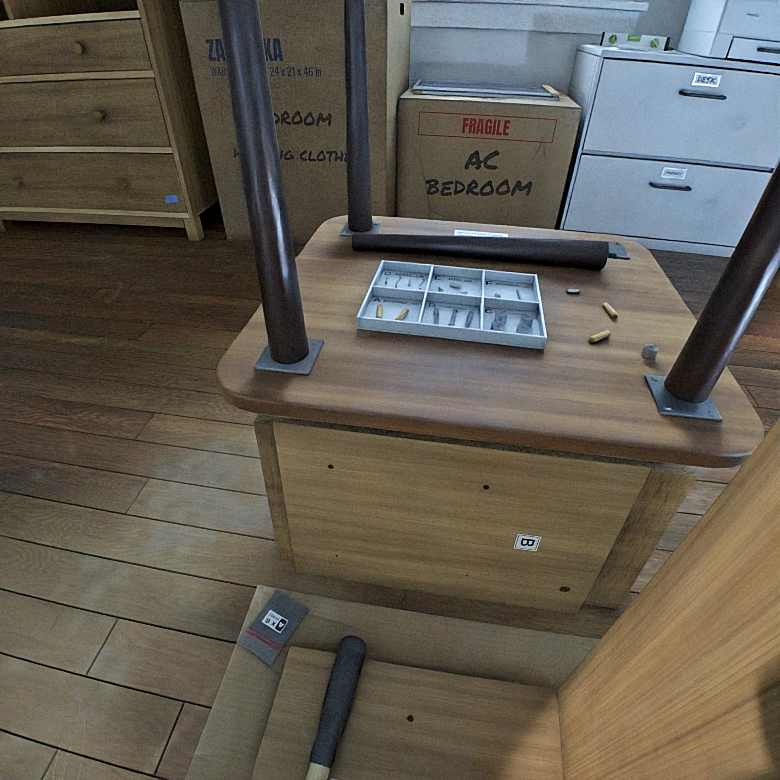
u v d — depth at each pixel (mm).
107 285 1414
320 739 501
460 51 1749
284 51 1262
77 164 1543
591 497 520
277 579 693
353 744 516
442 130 1508
